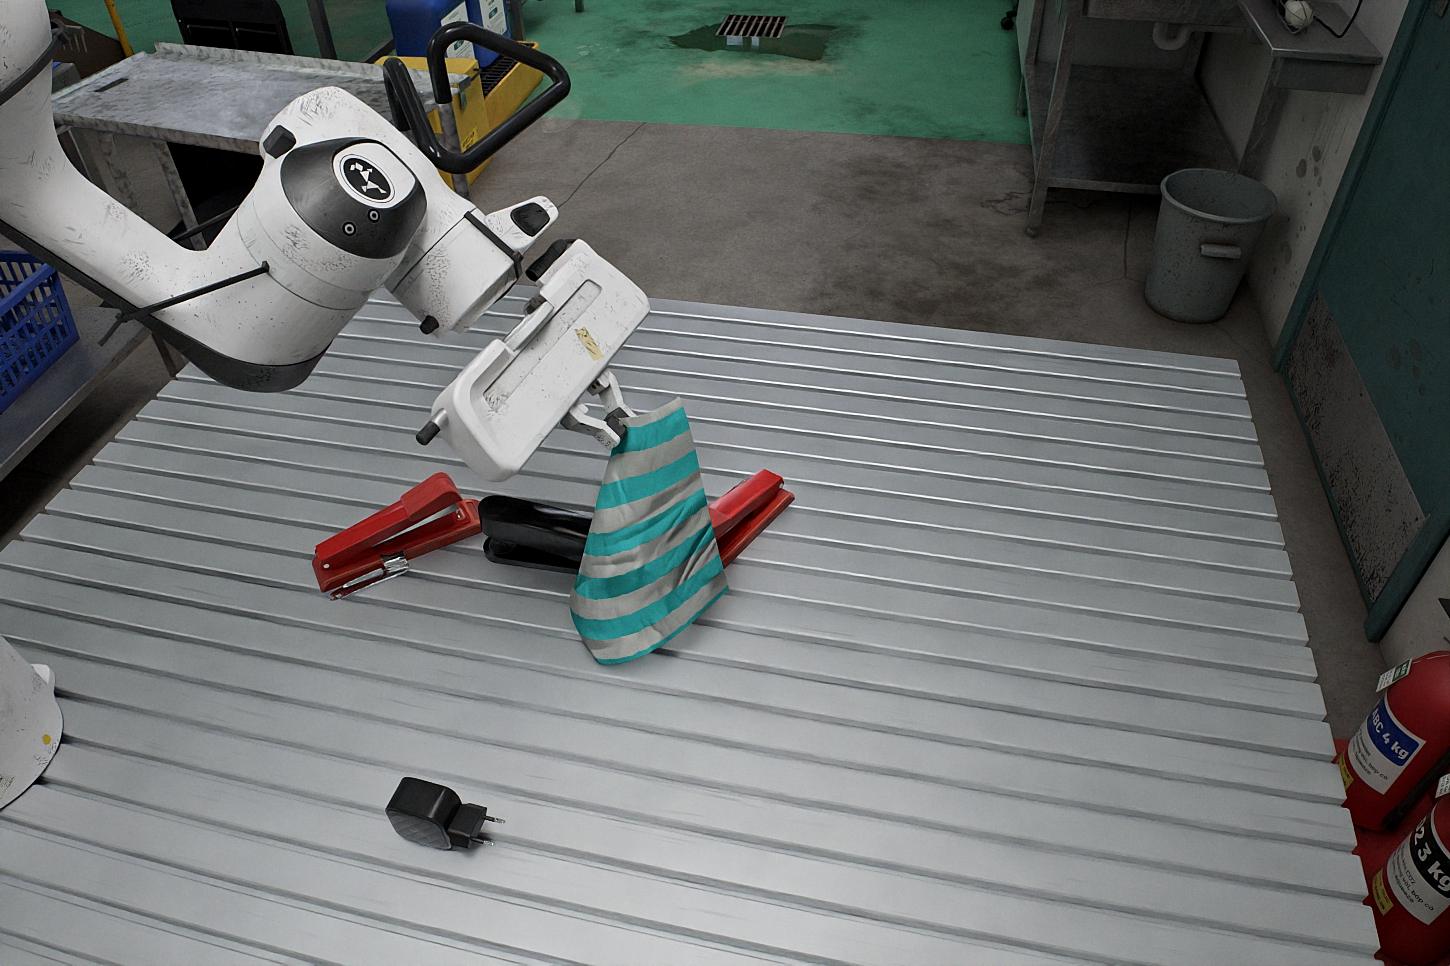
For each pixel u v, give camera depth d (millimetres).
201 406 1201
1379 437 1978
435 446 1131
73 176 585
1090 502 1034
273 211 582
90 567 1005
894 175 3425
